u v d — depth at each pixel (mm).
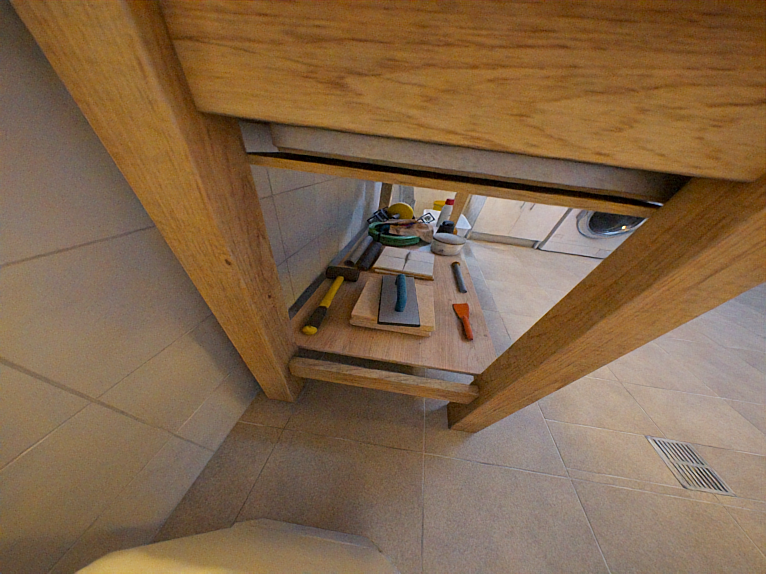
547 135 151
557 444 571
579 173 210
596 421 636
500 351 830
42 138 168
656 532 448
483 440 559
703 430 649
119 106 153
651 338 245
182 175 182
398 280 597
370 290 635
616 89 132
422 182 224
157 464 345
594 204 218
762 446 627
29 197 170
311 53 138
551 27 120
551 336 305
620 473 531
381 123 159
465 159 214
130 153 175
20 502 207
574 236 1764
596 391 724
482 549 402
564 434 595
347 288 713
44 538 232
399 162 224
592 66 127
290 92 153
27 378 192
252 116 166
